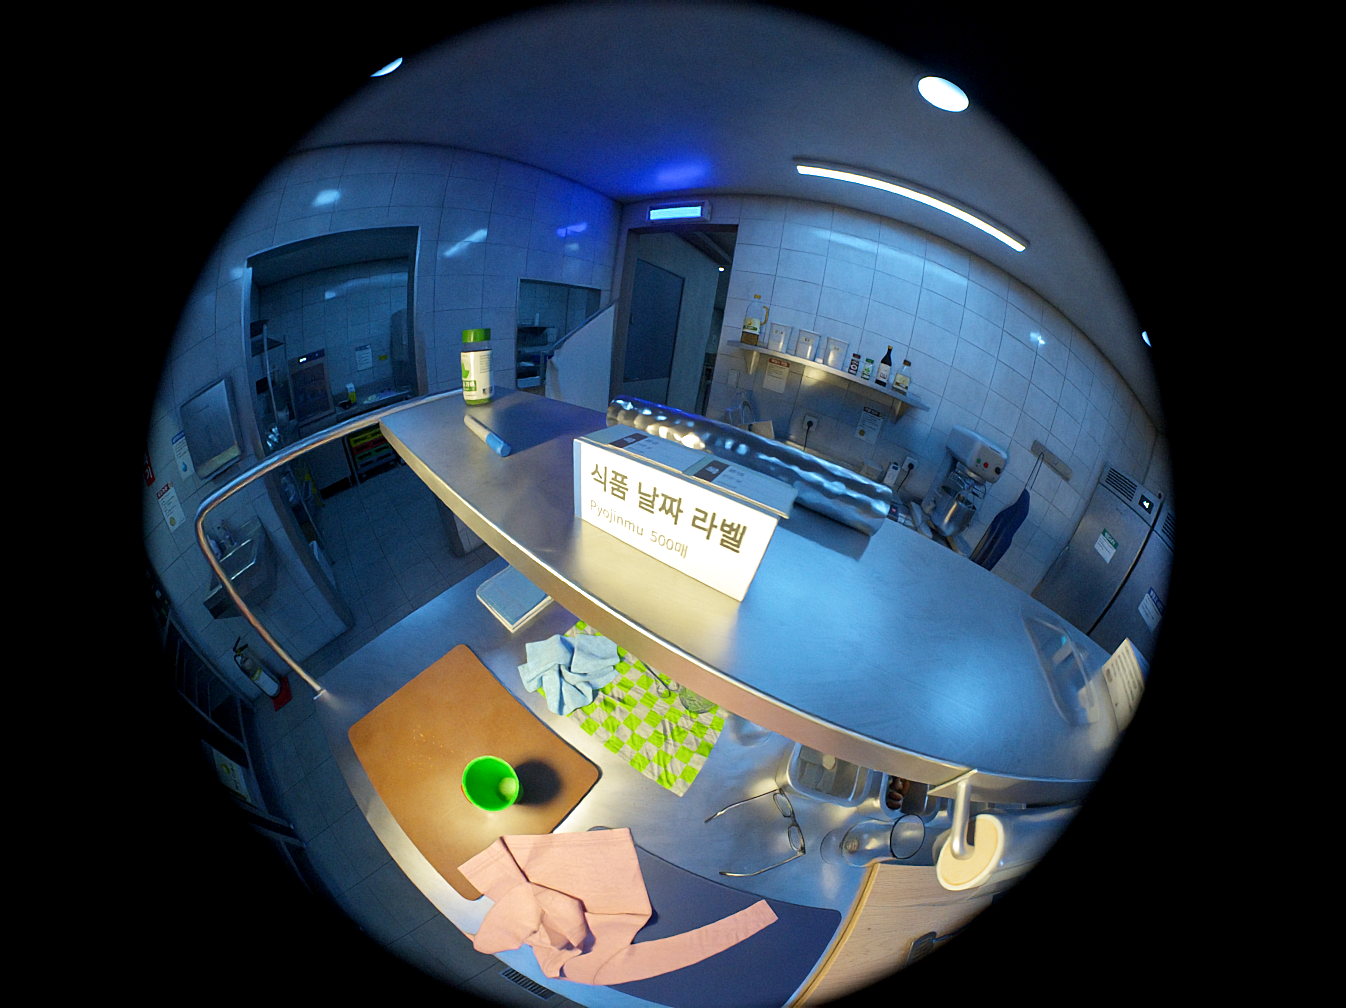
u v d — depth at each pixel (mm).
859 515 220
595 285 1871
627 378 2701
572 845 259
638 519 172
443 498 234
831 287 1283
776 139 574
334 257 1044
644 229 1685
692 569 166
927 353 1132
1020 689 83
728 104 407
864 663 124
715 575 159
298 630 780
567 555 170
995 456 797
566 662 523
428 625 544
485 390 402
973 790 53
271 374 920
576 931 114
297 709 558
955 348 1006
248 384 337
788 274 1377
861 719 98
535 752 381
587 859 242
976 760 59
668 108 479
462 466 242
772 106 360
